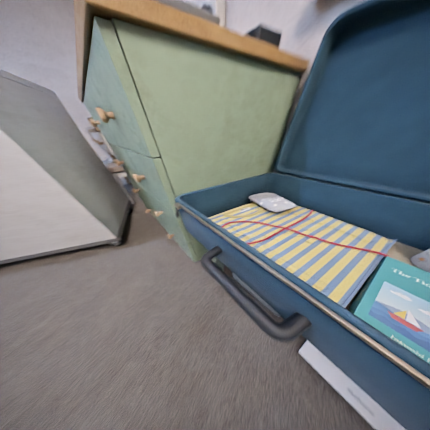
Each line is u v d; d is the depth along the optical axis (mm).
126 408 363
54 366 431
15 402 375
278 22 336
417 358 86
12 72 1015
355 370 129
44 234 625
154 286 646
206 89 261
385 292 196
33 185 484
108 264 760
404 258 267
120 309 566
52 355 453
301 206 435
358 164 325
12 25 920
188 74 234
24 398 380
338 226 334
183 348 460
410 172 275
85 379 407
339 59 285
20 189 481
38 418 353
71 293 627
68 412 360
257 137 400
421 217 262
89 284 662
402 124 260
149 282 664
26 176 461
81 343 477
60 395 383
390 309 178
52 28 996
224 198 397
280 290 156
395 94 253
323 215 376
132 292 624
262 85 314
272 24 345
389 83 253
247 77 287
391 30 233
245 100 314
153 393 383
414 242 287
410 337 154
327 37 268
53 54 1057
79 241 711
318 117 345
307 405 361
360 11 232
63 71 1124
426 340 151
